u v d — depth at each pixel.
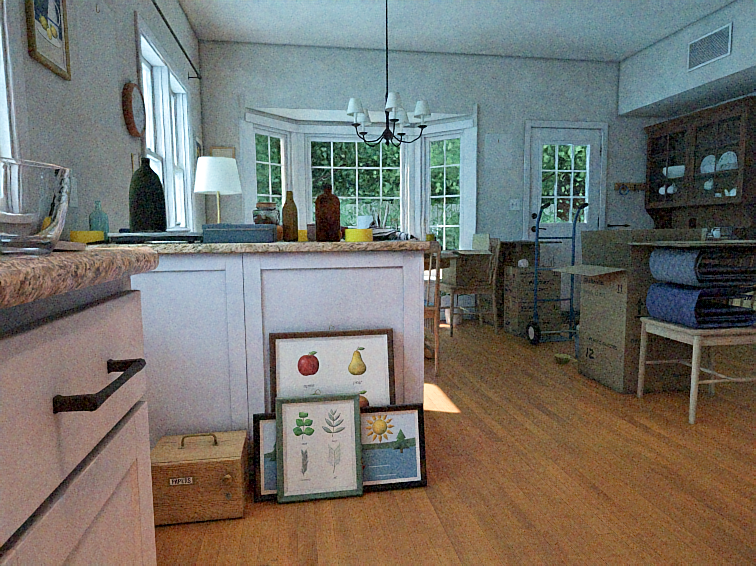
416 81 5.024
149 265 0.670
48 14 1.744
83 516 0.488
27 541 0.387
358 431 1.787
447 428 2.378
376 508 1.693
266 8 4.014
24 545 0.383
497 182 5.270
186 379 1.808
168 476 1.580
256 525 1.600
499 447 2.163
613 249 3.267
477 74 5.119
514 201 5.318
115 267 0.541
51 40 1.761
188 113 4.097
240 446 1.701
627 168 5.498
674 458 2.045
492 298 4.527
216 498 1.613
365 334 1.870
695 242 2.454
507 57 5.152
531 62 5.199
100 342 0.541
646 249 2.779
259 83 4.781
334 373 1.845
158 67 3.395
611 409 2.613
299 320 1.854
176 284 1.769
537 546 1.481
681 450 2.119
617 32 4.559
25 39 1.608
